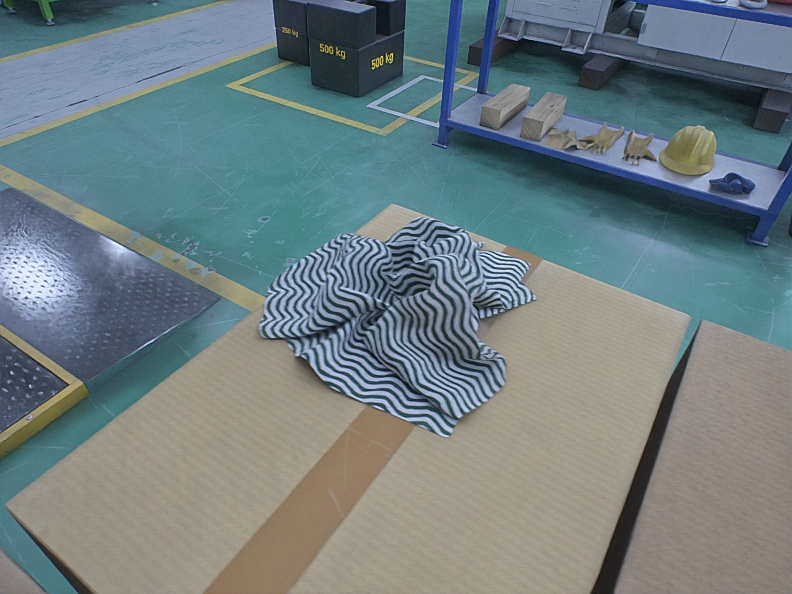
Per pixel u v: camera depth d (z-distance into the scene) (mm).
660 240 2220
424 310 517
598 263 2091
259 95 3229
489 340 576
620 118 3134
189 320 1784
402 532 417
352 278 585
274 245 2116
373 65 3238
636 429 496
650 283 2008
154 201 2327
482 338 578
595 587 499
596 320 604
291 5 3429
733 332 596
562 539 418
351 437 479
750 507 443
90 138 2750
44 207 2259
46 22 4185
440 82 3479
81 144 2698
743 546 419
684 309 1905
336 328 581
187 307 1818
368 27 3060
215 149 2700
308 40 3514
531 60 3853
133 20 4292
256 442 474
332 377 523
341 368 535
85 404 1528
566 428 495
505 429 492
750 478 462
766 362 563
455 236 595
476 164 2663
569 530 423
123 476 447
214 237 2144
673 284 2008
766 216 2156
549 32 3771
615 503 442
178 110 3036
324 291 562
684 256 2142
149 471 451
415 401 509
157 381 1597
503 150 2785
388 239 651
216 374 530
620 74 3690
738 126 3099
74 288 1851
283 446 471
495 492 445
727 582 398
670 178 2315
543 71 3690
